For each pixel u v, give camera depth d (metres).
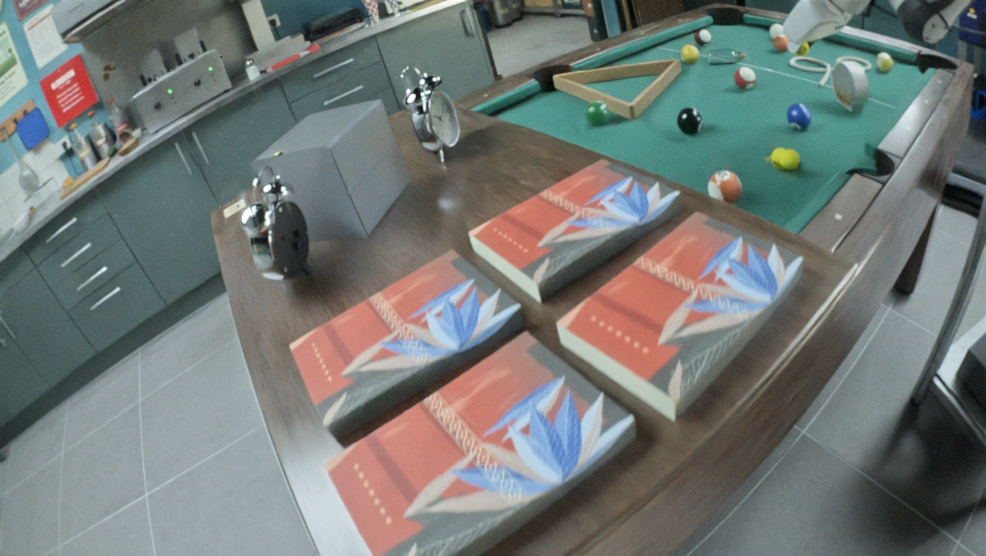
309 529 0.384
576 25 4.971
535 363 0.442
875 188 0.578
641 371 0.404
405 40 2.353
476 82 2.659
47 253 1.745
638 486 0.352
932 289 1.298
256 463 1.523
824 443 1.084
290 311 0.645
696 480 0.417
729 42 1.295
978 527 0.678
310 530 0.383
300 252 0.690
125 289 2.054
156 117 1.937
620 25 3.690
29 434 1.910
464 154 0.881
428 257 0.660
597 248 0.548
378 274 0.659
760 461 0.544
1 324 1.669
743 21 1.444
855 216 0.549
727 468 0.462
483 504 0.346
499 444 0.385
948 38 2.237
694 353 0.402
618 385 0.432
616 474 0.366
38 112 1.823
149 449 1.666
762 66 1.103
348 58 2.245
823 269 0.461
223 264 0.808
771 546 0.933
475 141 0.914
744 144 0.825
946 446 0.897
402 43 2.352
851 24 2.647
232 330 2.168
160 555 1.256
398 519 0.350
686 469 0.386
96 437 1.785
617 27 3.730
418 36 2.378
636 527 0.385
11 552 1.251
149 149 1.864
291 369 0.554
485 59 2.632
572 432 0.377
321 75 2.211
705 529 1.031
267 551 1.242
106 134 2.052
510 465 0.367
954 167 1.458
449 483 0.367
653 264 0.501
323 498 0.408
